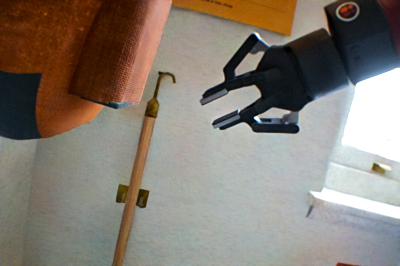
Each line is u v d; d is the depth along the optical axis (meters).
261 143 0.736
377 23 0.287
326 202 0.728
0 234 0.621
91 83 0.253
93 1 0.230
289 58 0.372
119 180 0.750
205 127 0.727
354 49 0.310
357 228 0.780
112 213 0.767
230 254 0.795
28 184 0.734
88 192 0.755
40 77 0.228
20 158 0.649
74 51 0.238
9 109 0.233
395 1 0.298
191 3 0.660
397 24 0.297
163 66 0.696
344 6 0.305
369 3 0.289
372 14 0.288
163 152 0.737
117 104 0.264
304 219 0.779
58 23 0.220
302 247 0.795
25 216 0.758
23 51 0.218
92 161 0.739
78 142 0.729
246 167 0.748
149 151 0.736
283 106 0.400
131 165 0.743
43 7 0.213
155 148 0.735
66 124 0.284
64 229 0.775
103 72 0.253
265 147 0.738
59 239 0.780
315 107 0.719
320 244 0.795
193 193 0.759
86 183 0.750
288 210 0.773
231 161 0.744
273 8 0.665
